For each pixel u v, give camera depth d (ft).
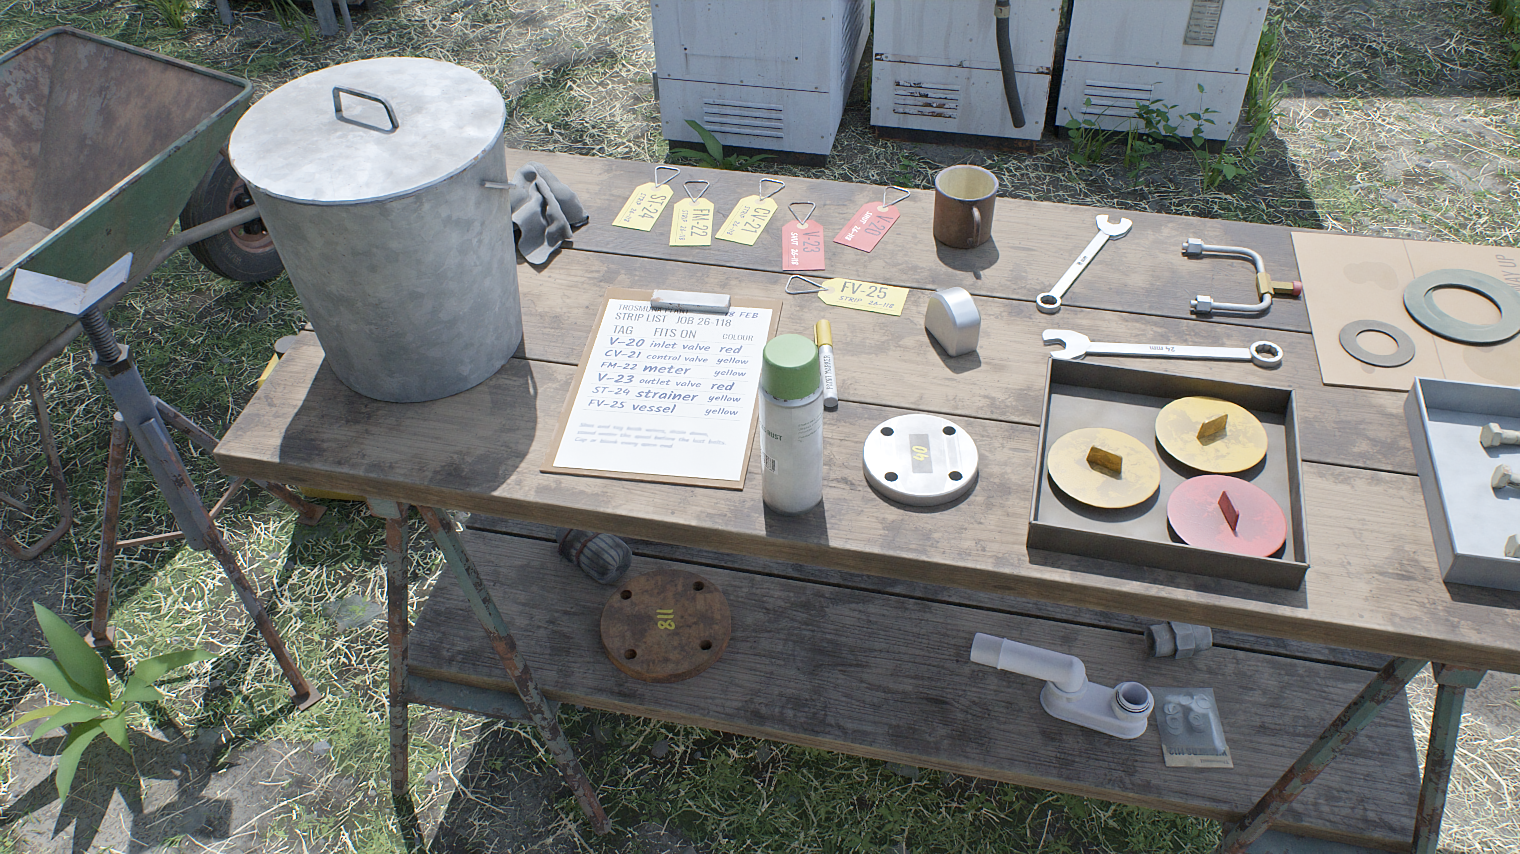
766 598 6.248
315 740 6.925
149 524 8.092
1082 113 10.715
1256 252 5.492
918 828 6.455
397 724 6.184
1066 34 10.605
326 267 4.458
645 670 5.873
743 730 5.782
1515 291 5.219
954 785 6.620
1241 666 5.887
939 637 6.052
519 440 4.801
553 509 4.583
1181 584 4.224
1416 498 4.464
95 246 7.527
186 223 9.118
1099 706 5.652
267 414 4.944
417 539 7.936
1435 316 5.107
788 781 6.665
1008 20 9.755
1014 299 5.323
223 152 8.687
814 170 10.747
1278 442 4.664
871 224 5.712
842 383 4.974
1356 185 10.361
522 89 11.854
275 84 12.055
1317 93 11.354
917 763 5.653
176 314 9.575
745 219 5.767
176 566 7.836
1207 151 10.387
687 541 4.540
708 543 4.522
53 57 8.730
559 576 6.385
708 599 6.156
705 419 4.828
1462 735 6.742
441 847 6.456
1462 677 4.167
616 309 5.315
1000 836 6.411
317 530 8.014
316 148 4.396
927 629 6.088
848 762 6.734
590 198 5.932
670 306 5.293
